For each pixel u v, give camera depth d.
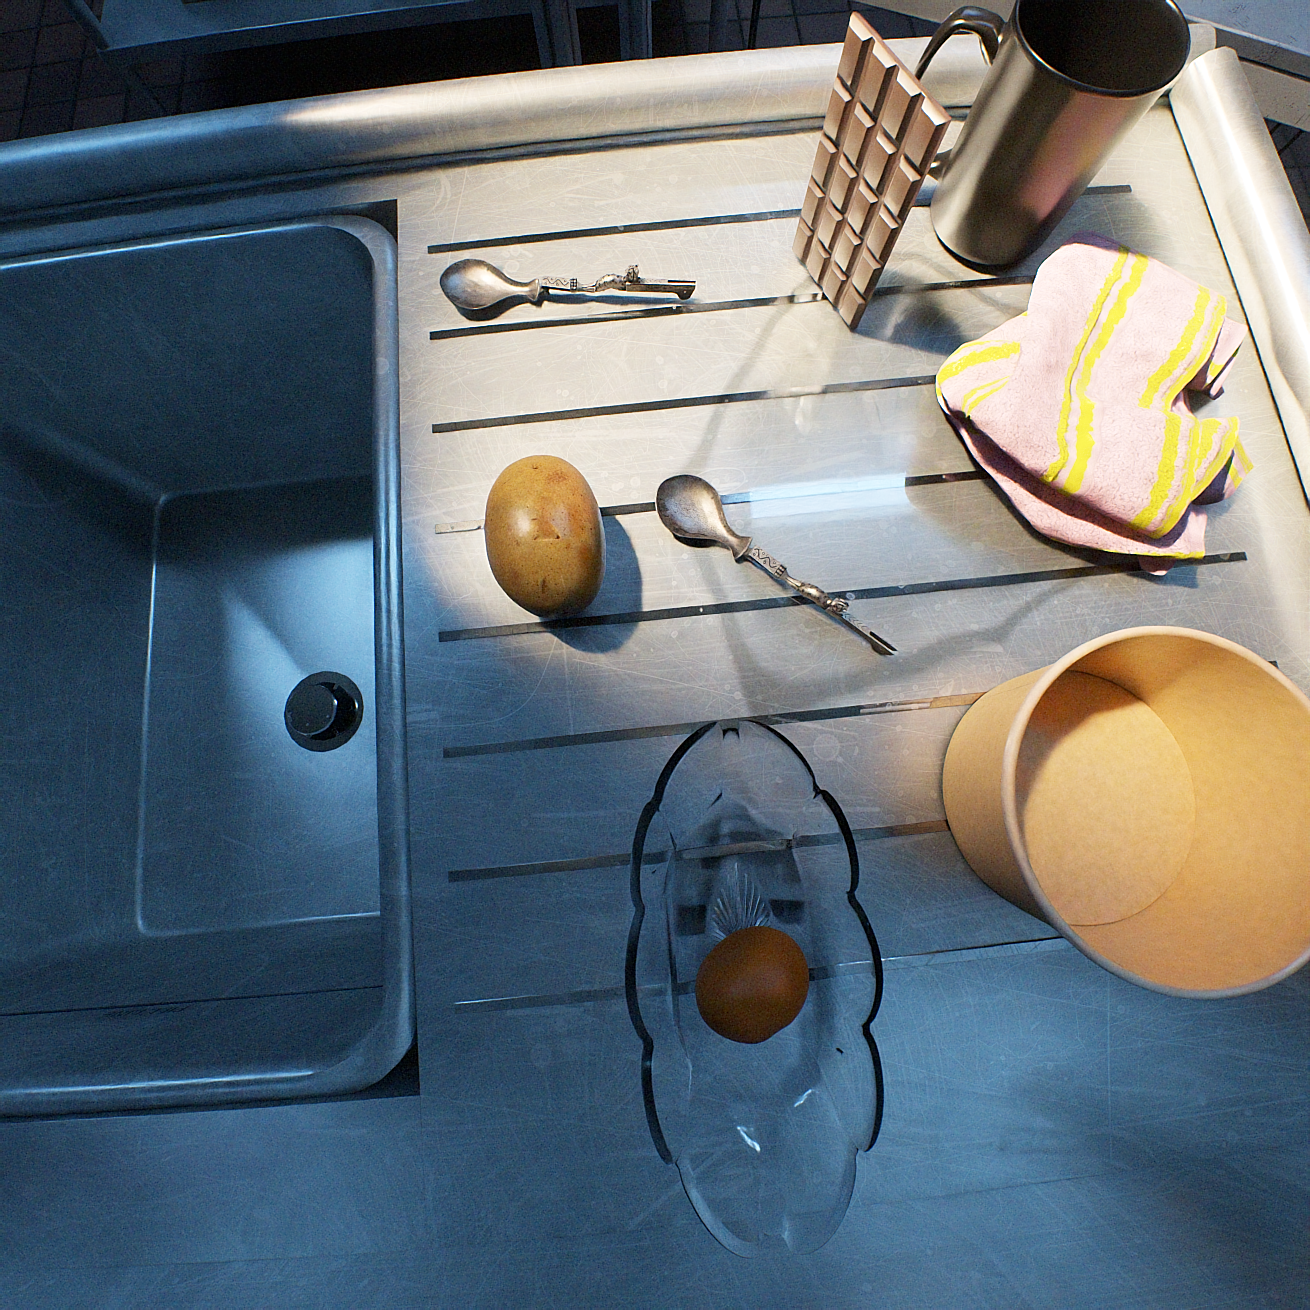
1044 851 0.285
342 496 0.658
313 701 0.592
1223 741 0.270
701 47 1.481
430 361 0.350
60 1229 0.271
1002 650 0.314
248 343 0.454
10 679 0.485
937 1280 0.226
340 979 0.402
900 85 0.234
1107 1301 0.208
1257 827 0.257
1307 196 1.378
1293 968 0.213
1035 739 0.295
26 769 0.490
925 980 0.285
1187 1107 0.273
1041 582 0.320
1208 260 0.355
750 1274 0.238
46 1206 0.272
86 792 0.543
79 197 0.366
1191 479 0.272
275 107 0.344
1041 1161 0.270
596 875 0.297
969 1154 0.271
